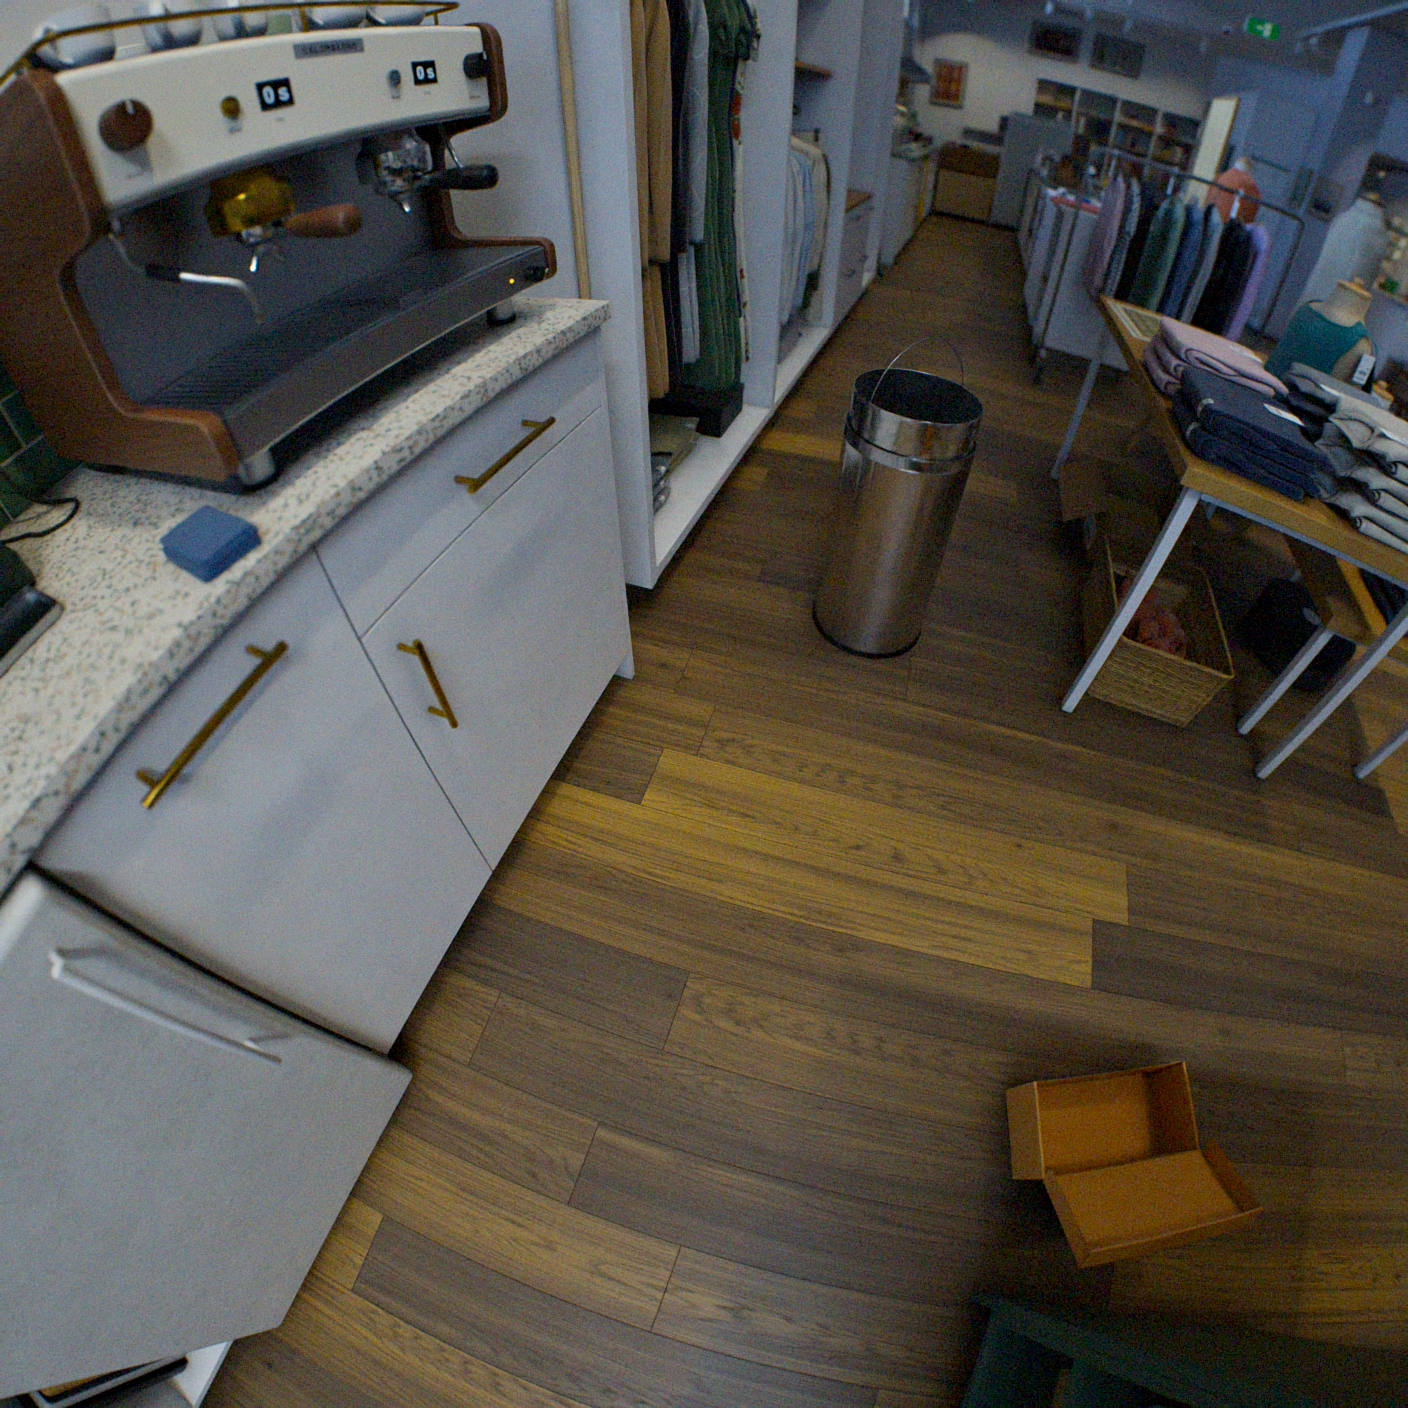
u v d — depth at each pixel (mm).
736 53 1137
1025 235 4842
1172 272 2293
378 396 712
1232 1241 745
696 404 2082
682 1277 827
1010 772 1437
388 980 927
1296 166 3484
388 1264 812
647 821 1377
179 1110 498
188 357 561
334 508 575
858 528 1404
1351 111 2689
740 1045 1082
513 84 815
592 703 1431
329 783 708
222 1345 603
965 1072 1027
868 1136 968
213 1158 548
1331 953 1071
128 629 455
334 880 755
